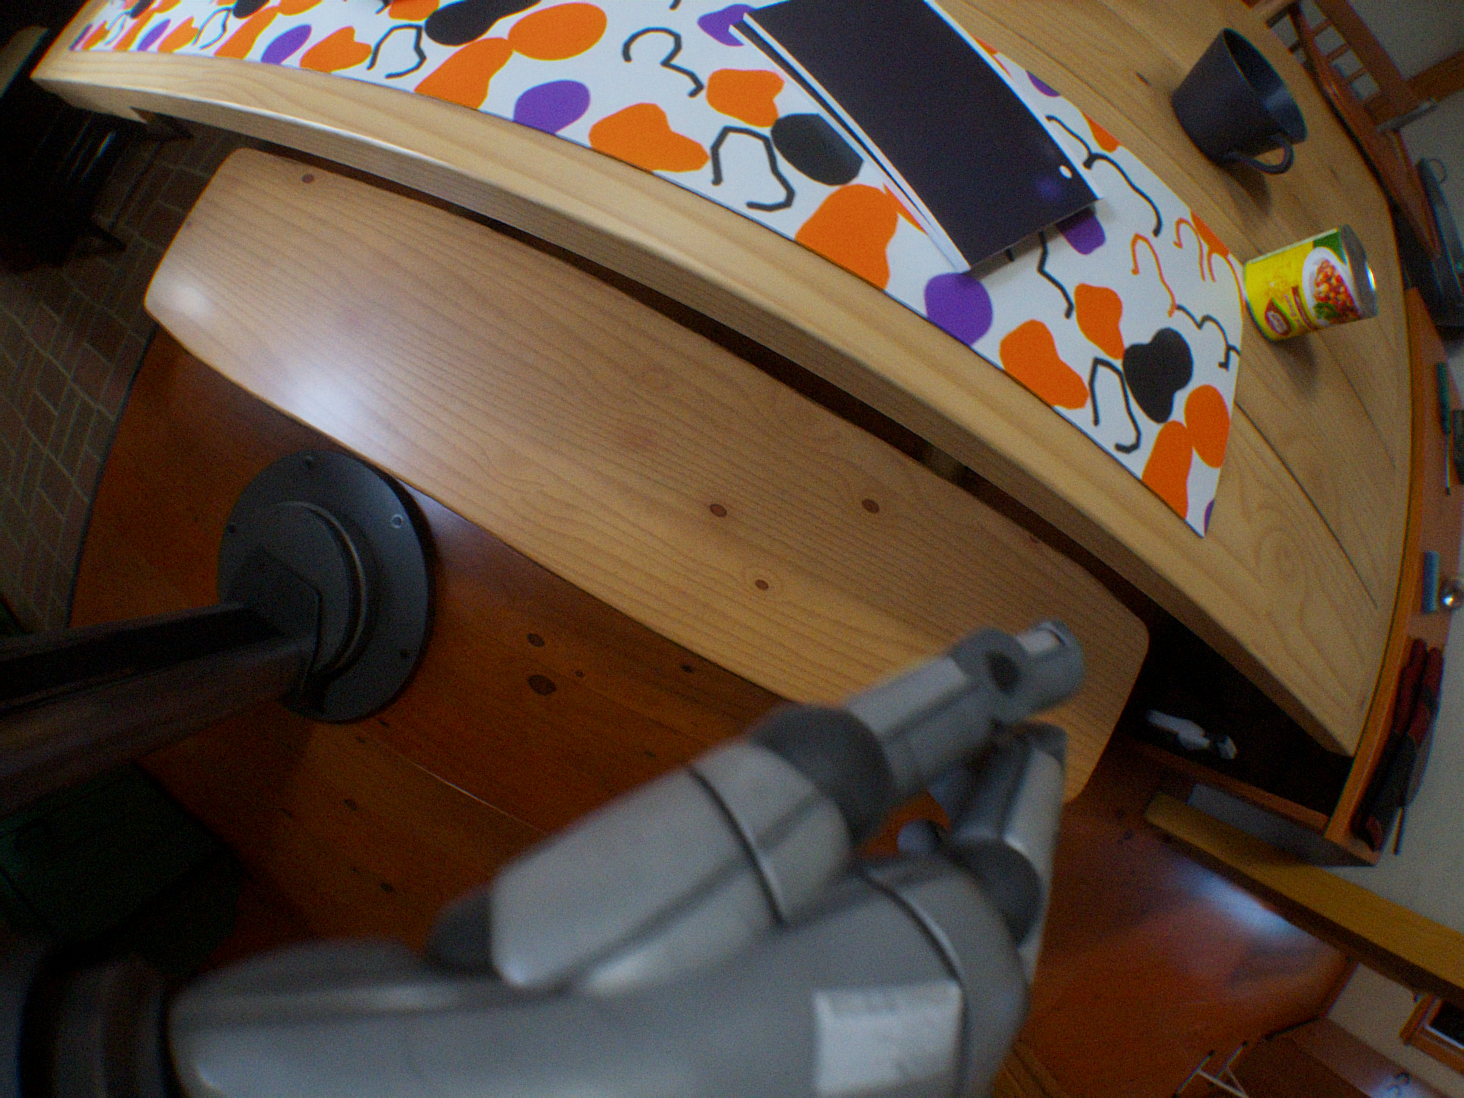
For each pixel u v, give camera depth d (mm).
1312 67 377
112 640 422
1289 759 795
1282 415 306
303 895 891
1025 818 64
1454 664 473
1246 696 1013
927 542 584
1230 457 294
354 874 912
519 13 230
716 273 249
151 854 620
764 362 1023
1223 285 294
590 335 540
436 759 944
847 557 573
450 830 945
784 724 67
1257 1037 1413
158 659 471
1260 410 301
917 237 259
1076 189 257
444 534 950
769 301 252
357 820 918
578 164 240
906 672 80
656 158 242
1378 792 400
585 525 540
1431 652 409
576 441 539
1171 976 1221
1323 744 369
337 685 876
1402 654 445
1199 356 287
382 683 889
